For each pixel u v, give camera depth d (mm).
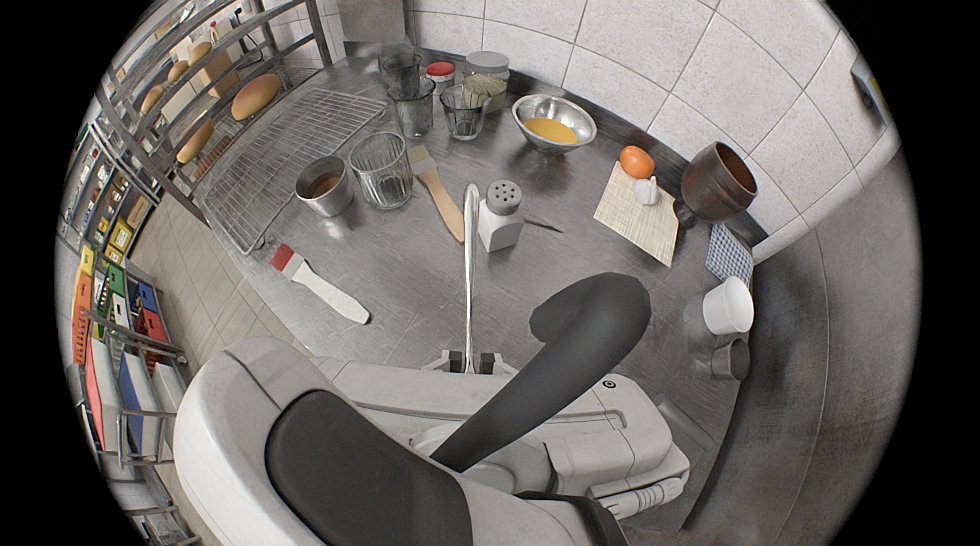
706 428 289
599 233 392
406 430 96
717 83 258
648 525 231
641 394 127
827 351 151
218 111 554
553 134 428
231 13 404
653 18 235
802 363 199
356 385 116
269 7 413
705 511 216
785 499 91
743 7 104
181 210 1285
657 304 358
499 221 305
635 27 269
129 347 434
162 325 825
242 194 378
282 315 310
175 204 1304
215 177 394
